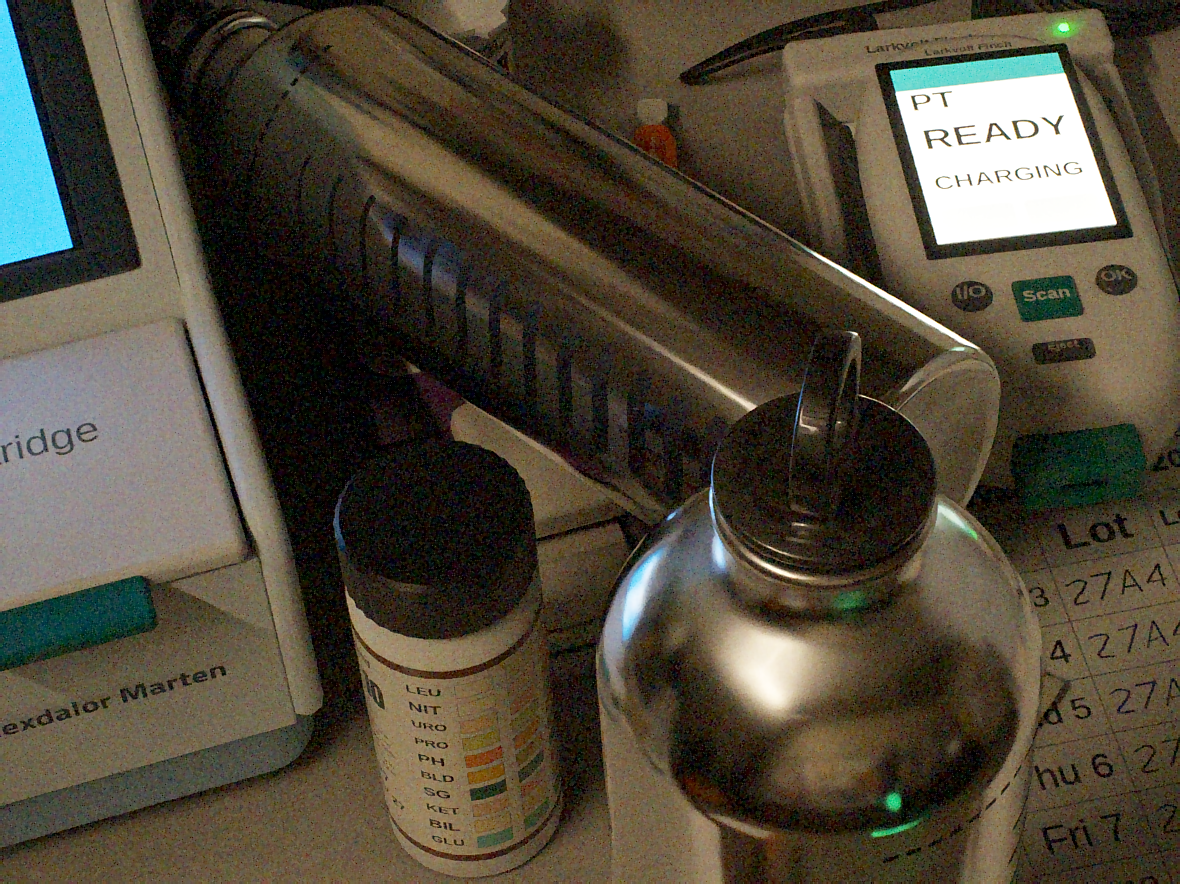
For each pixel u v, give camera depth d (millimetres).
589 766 706
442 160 679
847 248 798
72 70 657
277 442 783
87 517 629
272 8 787
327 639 736
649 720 463
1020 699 465
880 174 776
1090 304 734
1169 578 733
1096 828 684
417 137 684
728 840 463
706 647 456
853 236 812
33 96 656
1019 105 787
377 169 685
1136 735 701
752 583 450
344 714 720
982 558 469
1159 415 722
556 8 901
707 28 891
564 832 693
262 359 804
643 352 642
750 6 897
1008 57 801
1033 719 470
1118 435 716
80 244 664
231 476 641
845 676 449
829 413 419
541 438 674
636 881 503
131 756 671
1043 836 683
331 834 696
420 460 615
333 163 692
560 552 725
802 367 625
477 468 613
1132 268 742
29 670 634
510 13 900
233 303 820
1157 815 686
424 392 742
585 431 656
